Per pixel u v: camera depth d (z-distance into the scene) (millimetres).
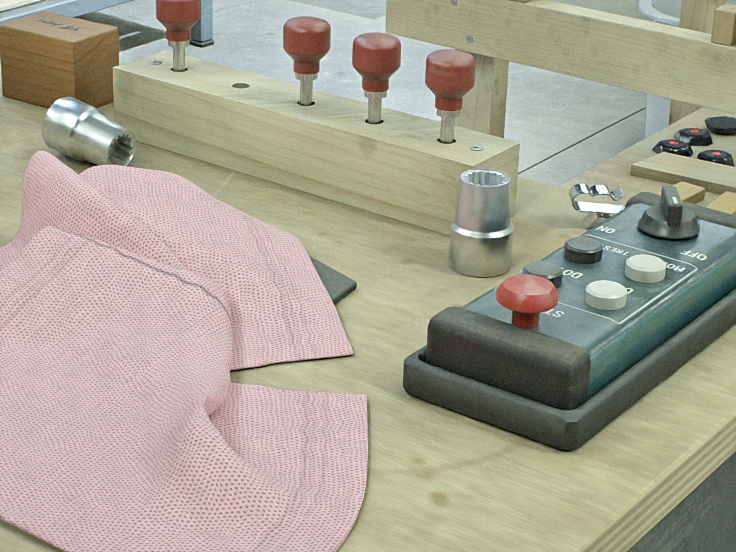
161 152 943
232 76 942
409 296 780
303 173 891
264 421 664
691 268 735
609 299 691
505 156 848
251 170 913
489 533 601
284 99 908
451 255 807
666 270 731
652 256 729
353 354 722
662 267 720
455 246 802
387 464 642
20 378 690
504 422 664
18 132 966
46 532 588
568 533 602
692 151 2909
